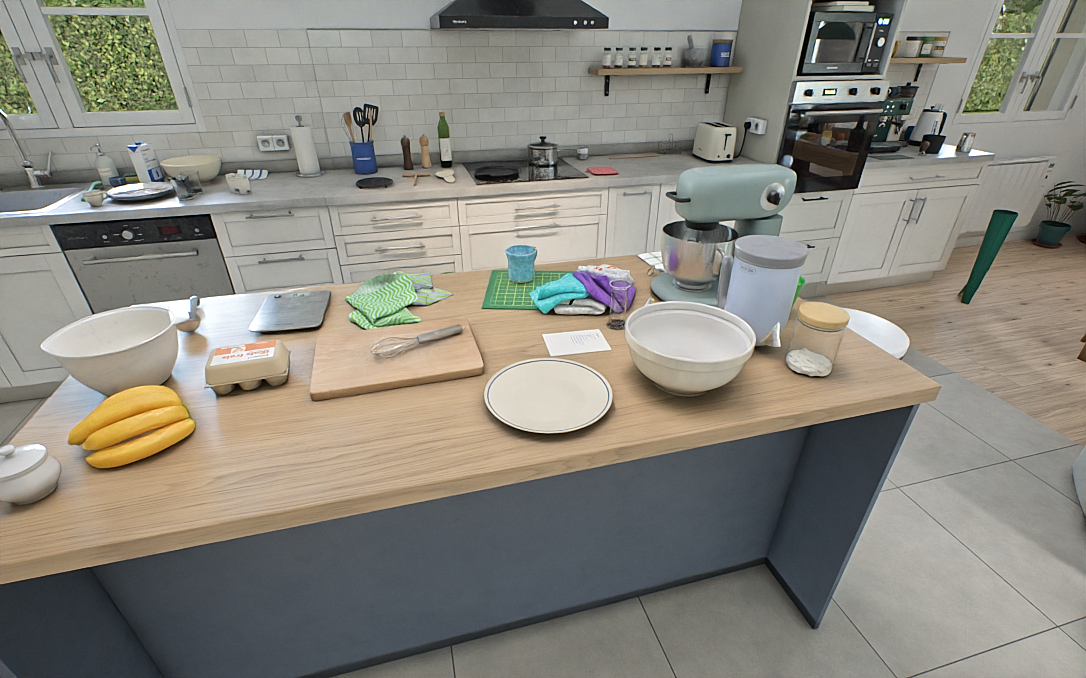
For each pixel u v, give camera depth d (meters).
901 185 3.290
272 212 2.418
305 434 0.991
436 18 2.413
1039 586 1.739
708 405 1.071
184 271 2.444
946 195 3.427
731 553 1.722
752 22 3.011
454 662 1.524
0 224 2.153
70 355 1.075
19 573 0.762
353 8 2.608
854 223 3.350
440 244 2.704
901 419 1.210
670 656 1.540
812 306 1.146
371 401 1.080
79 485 0.878
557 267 1.702
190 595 1.205
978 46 3.630
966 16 3.496
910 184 3.305
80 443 0.949
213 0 2.455
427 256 2.709
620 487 1.415
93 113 2.542
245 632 1.311
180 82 2.572
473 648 1.559
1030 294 3.696
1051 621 1.635
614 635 1.594
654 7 2.967
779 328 1.198
